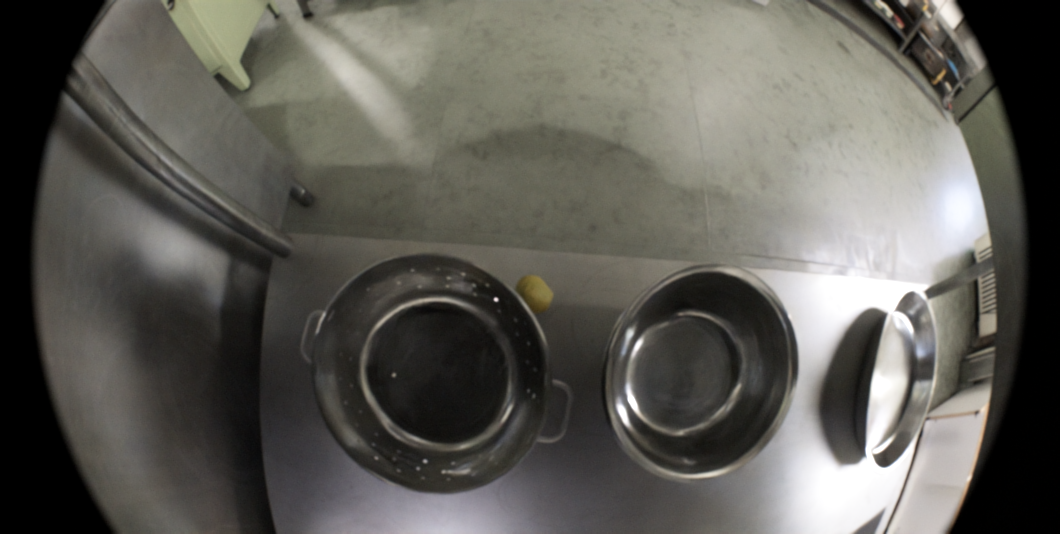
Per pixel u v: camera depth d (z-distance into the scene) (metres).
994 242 0.065
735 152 0.890
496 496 0.504
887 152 0.939
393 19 0.997
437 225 0.832
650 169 0.870
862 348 0.552
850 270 0.819
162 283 0.341
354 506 0.489
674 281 0.456
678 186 0.861
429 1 1.017
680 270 0.452
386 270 0.482
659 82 0.936
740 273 0.454
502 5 1.005
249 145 0.539
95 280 0.175
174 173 0.274
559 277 0.583
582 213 0.842
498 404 0.526
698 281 0.485
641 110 0.910
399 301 0.544
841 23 1.162
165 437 0.285
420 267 0.498
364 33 0.985
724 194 0.860
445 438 0.512
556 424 0.533
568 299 0.576
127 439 0.180
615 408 0.419
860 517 0.437
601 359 0.556
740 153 0.890
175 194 0.359
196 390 0.404
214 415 0.441
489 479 0.406
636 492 0.505
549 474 0.514
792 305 0.575
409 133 0.887
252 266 0.599
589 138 0.886
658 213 0.844
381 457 0.448
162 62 0.232
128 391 0.221
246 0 0.757
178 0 0.377
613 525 0.491
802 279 0.586
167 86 0.269
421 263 0.487
